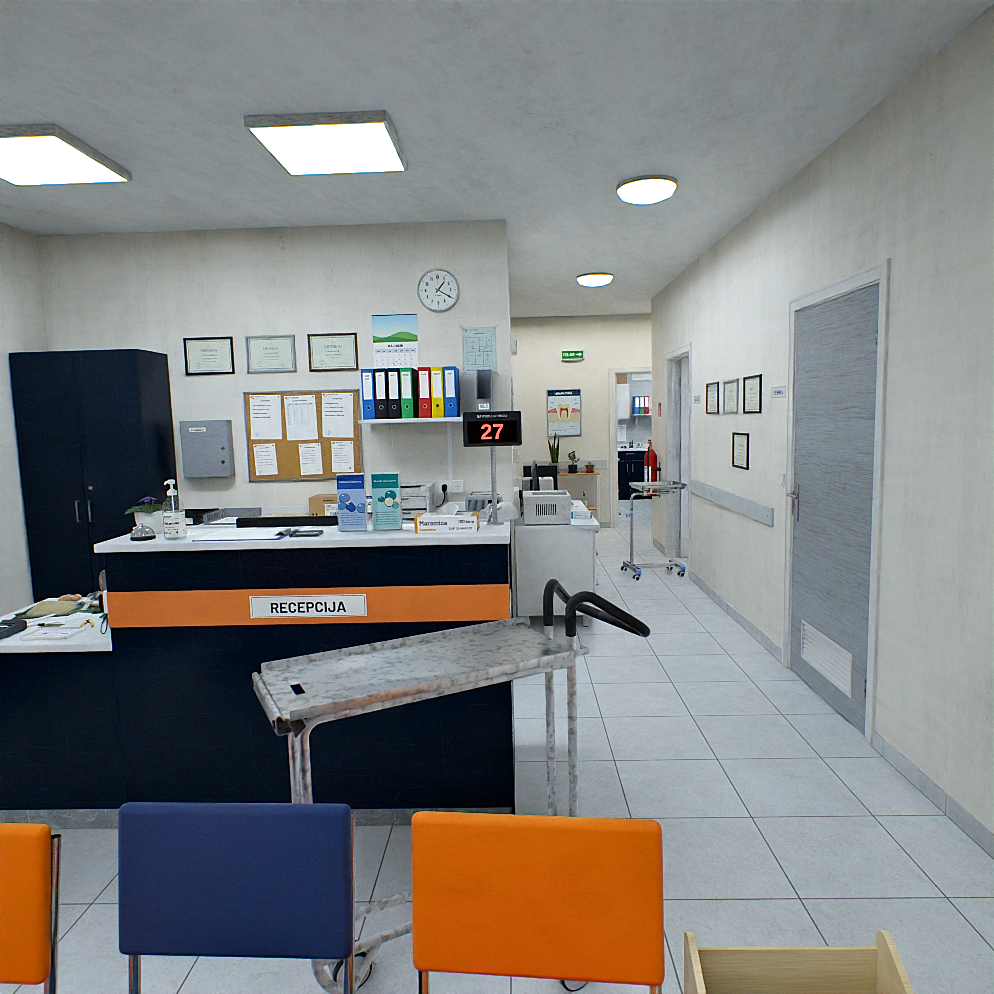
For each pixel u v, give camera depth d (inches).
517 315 353.85
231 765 102.34
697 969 47.01
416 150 132.96
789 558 160.14
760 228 174.57
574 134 127.44
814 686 149.25
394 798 102.24
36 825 48.12
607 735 131.83
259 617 99.54
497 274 182.38
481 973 47.19
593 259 230.71
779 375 164.45
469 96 111.22
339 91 108.33
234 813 49.58
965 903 84.84
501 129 124.33
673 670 164.02
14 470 173.85
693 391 243.51
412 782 101.89
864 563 126.43
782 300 161.52
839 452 135.13
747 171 149.74
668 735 131.10
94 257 184.63
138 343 186.84
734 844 97.62
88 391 172.08
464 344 184.46
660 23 91.86
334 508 180.92
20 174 134.71
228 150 130.45
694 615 207.80
